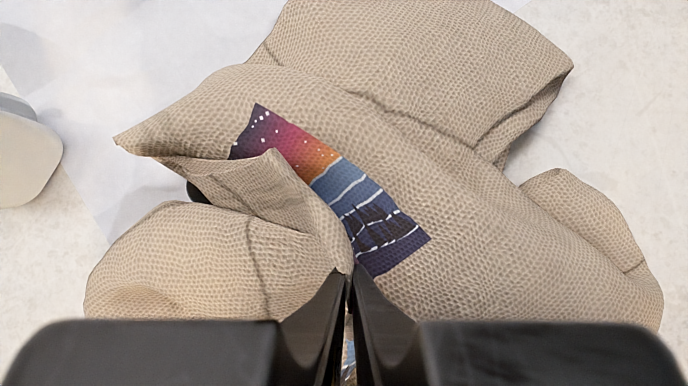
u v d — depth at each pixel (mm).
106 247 226
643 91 220
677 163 216
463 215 156
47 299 225
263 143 160
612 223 196
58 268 227
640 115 219
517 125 195
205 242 167
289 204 155
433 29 186
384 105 172
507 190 189
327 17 179
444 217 157
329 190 174
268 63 199
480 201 158
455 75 182
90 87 235
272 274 162
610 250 197
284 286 163
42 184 227
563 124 221
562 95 222
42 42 240
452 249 159
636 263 196
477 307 165
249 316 174
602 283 168
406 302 170
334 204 177
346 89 171
